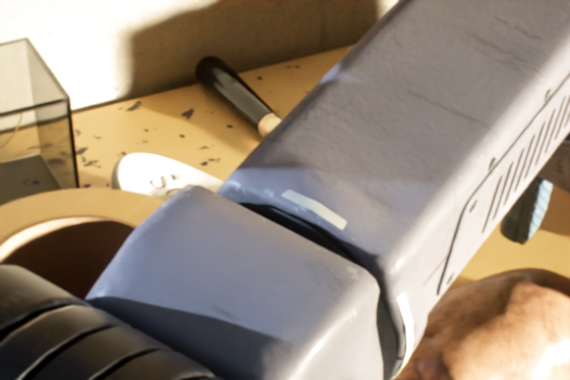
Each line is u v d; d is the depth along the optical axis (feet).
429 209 1.453
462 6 1.636
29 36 3.255
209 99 3.386
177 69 3.440
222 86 3.326
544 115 1.622
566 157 2.124
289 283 1.339
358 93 1.536
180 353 1.248
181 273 1.340
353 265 1.369
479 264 2.878
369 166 1.475
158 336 1.311
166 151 3.220
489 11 1.636
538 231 2.958
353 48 1.582
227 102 3.313
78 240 2.606
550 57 1.603
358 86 1.542
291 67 3.491
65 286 2.647
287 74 3.466
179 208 1.390
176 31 3.395
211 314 1.317
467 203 1.516
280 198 1.430
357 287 1.350
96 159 3.202
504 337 2.389
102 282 1.345
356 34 3.597
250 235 1.376
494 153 1.529
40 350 1.160
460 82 1.563
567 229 2.960
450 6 1.634
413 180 1.471
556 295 2.442
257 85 3.430
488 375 2.370
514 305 2.418
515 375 2.377
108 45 3.342
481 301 2.440
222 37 3.450
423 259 1.473
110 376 1.153
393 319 1.441
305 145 1.483
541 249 2.911
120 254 1.357
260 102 3.262
